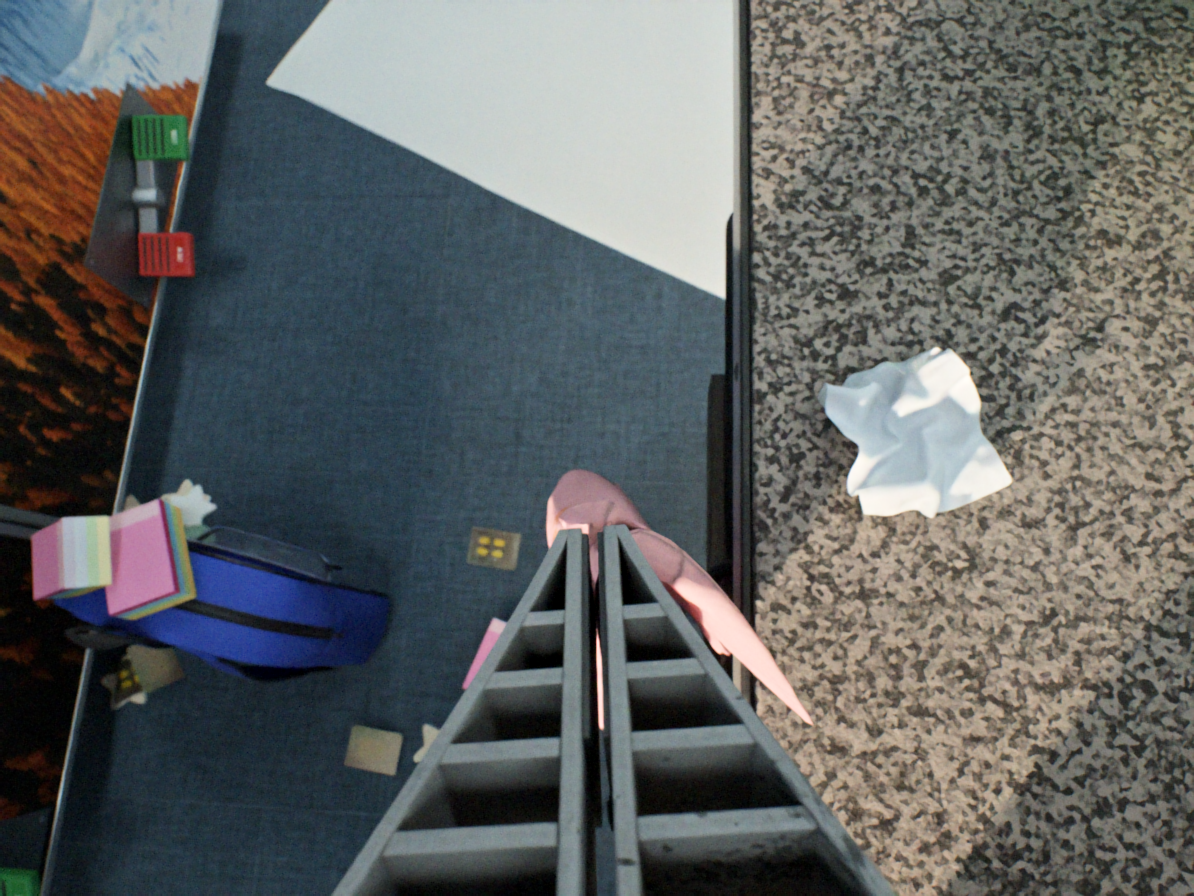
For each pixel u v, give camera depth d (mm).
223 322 1323
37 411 983
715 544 1011
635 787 96
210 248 1362
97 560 786
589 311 1283
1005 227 327
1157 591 286
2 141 917
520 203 1338
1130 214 324
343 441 1255
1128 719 276
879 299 322
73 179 1033
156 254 1159
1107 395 306
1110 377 308
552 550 131
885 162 338
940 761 277
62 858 1123
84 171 1052
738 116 364
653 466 1211
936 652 286
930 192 333
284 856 1104
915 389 298
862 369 315
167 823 1126
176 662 1181
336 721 1146
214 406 1286
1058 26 349
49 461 1006
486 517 1208
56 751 1029
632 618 116
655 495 1199
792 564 298
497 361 1272
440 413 1256
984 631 287
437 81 1413
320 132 1407
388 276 1324
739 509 318
